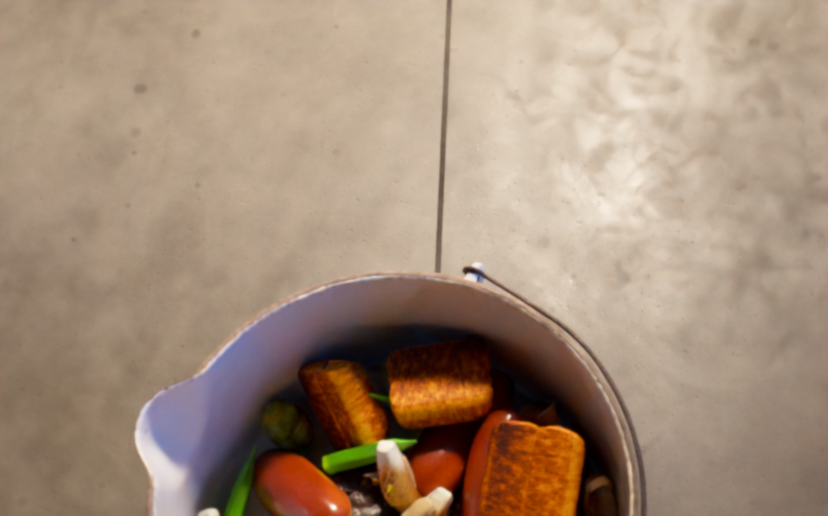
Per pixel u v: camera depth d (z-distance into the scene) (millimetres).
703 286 1729
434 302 1589
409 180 1804
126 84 1879
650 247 1751
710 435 1663
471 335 1629
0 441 1714
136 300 1768
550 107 1828
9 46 1910
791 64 1828
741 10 1861
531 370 1625
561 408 1638
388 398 1614
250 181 1817
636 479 1458
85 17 1919
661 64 1840
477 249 1764
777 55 1834
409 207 1790
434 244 1770
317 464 1674
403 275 1554
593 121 1817
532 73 1847
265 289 1763
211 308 1758
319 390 1627
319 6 1903
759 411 1669
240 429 1654
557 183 1790
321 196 1803
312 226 1789
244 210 1803
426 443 1599
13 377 1742
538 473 1515
